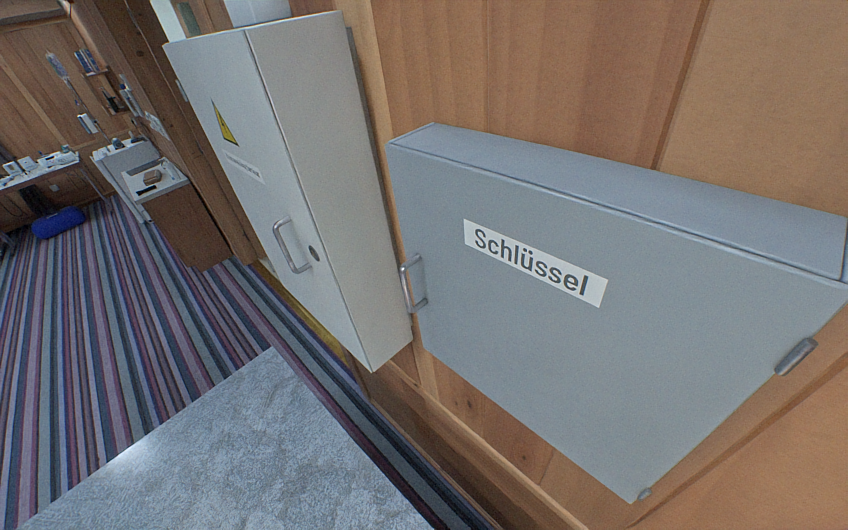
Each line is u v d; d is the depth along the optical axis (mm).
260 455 882
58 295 3014
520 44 277
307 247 561
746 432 311
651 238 203
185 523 771
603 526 644
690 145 229
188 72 540
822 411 252
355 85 428
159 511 796
